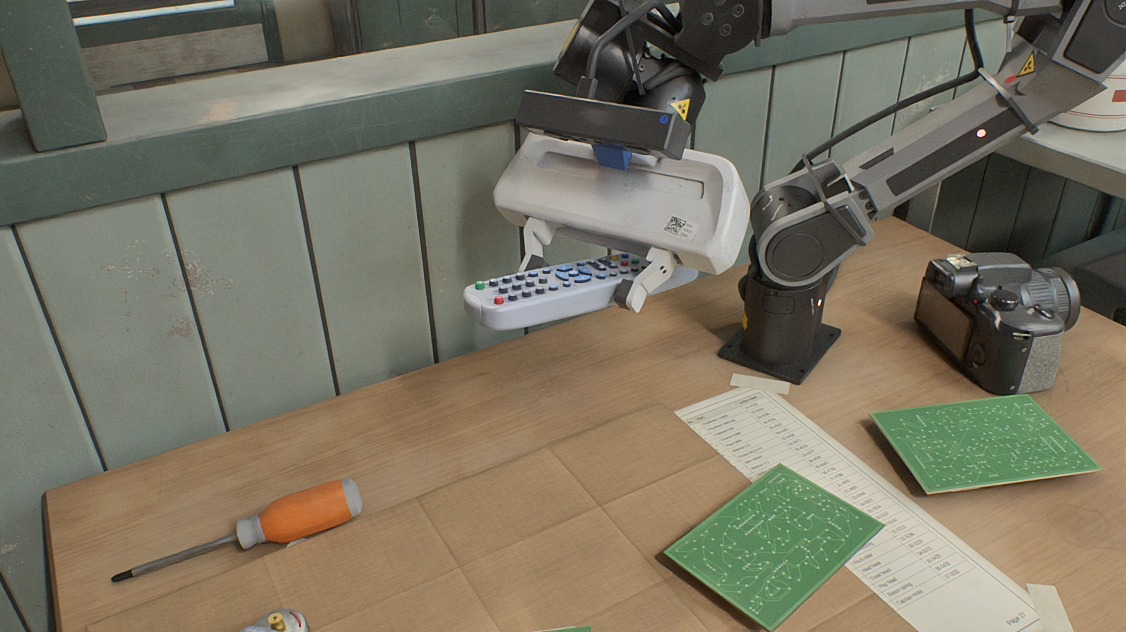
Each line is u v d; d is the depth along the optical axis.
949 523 0.634
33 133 0.585
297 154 0.680
